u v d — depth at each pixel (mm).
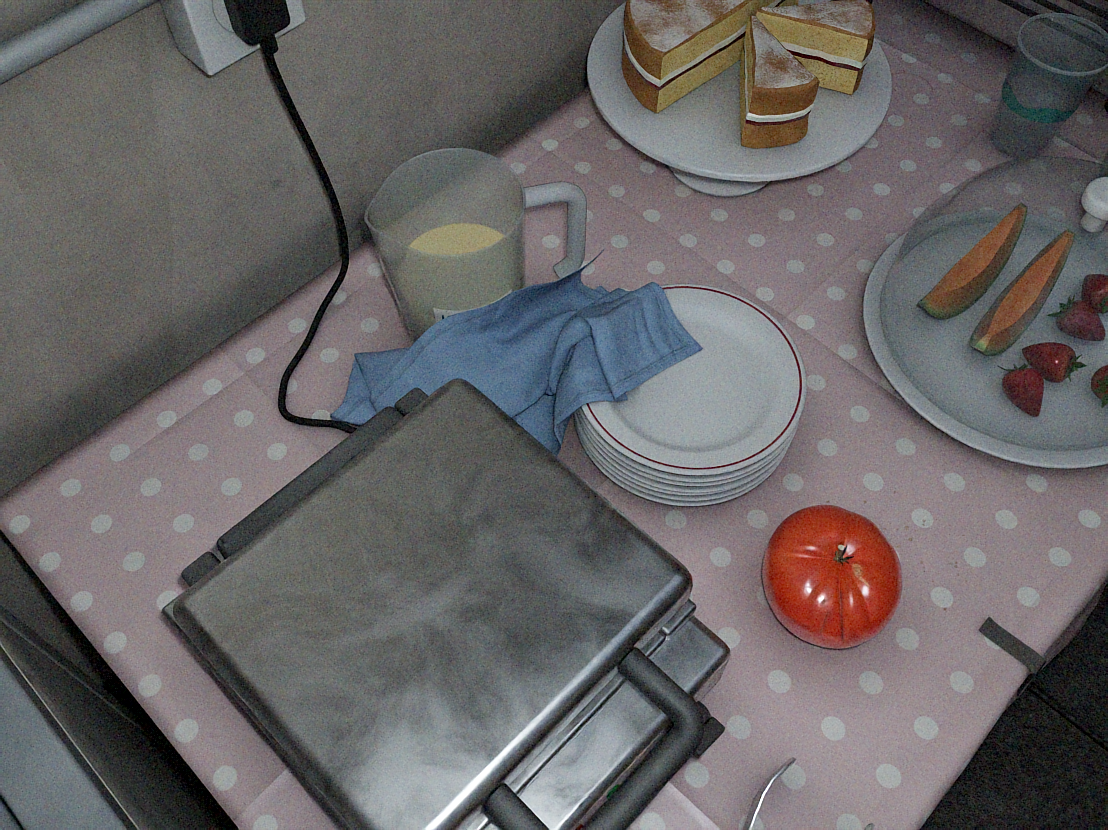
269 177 847
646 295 815
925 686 720
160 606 753
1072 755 1435
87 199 730
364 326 891
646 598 612
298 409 845
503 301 804
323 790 559
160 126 738
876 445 825
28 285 738
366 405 831
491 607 610
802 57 879
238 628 603
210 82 746
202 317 891
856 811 674
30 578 934
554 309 882
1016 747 1441
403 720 574
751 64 831
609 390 781
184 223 810
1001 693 715
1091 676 1495
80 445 827
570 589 616
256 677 587
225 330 923
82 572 767
